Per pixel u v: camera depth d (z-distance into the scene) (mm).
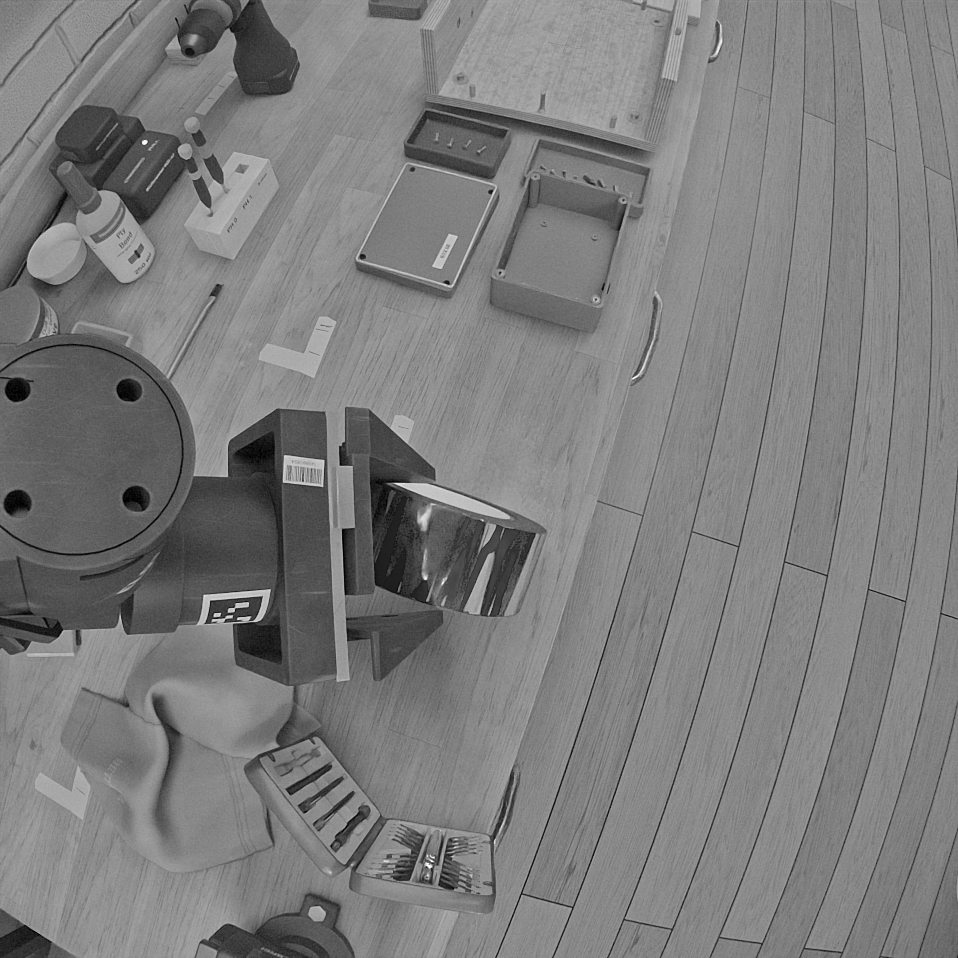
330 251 640
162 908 473
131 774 475
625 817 1301
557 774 1331
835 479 1494
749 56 1901
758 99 1838
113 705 519
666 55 562
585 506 566
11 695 523
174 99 714
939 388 1558
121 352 158
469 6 650
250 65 660
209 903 476
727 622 1410
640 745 1343
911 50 1969
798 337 1598
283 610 234
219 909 474
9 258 629
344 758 512
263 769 362
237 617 241
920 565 1431
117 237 573
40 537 132
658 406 1550
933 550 1440
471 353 606
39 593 151
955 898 1191
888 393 1555
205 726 502
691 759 1331
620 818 1301
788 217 1704
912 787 1283
